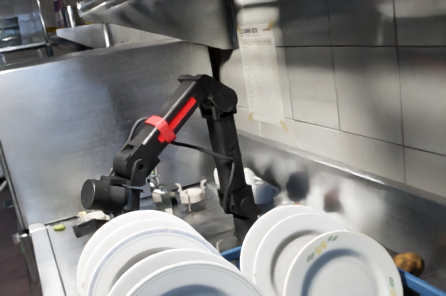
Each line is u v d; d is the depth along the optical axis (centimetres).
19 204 145.2
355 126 108.8
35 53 554.4
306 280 72.4
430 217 89.6
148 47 152.4
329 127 118.1
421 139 91.4
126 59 150.3
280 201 137.8
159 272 64.2
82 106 147.6
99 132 151.2
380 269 76.5
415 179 95.5
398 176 99.9
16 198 144.6
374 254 76.6
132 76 152.1
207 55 160.9
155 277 64.0
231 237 123.9
